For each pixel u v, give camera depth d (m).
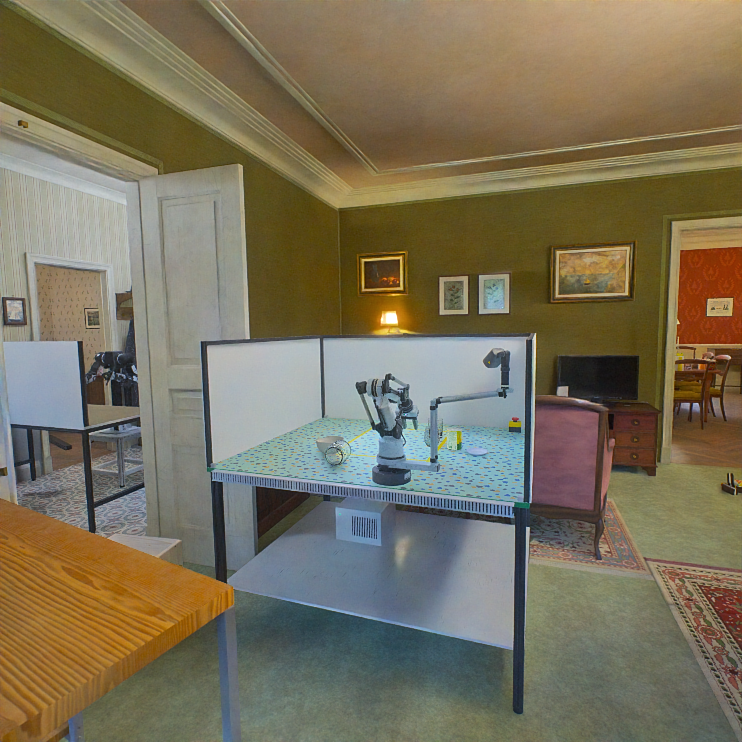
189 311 2.640
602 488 2.813
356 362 3.054
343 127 3.554
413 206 5.225
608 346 4.732
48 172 4.570
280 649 2.045
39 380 3.235
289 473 1.960
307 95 3.039
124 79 2.550
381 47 2.544
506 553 2.408
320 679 1.867
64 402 3.171
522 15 2.299
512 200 4.890
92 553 0.923
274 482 1.913
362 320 5.547
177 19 2.287
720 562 2.722
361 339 3.026
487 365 1.701
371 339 3.002
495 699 1.753
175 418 2.735
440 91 3.032
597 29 2.418
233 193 2.474
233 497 2.672
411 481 1.834
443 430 2.718
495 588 2.090
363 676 1.879
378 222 5.371
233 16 2.259
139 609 0.735
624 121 3.528
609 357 4.517
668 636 2.089
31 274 4.470
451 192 5.051
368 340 3.010
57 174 4.648
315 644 2.074
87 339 9.204
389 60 2.669
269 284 4.043
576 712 1.689
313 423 2.977
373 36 2.446
